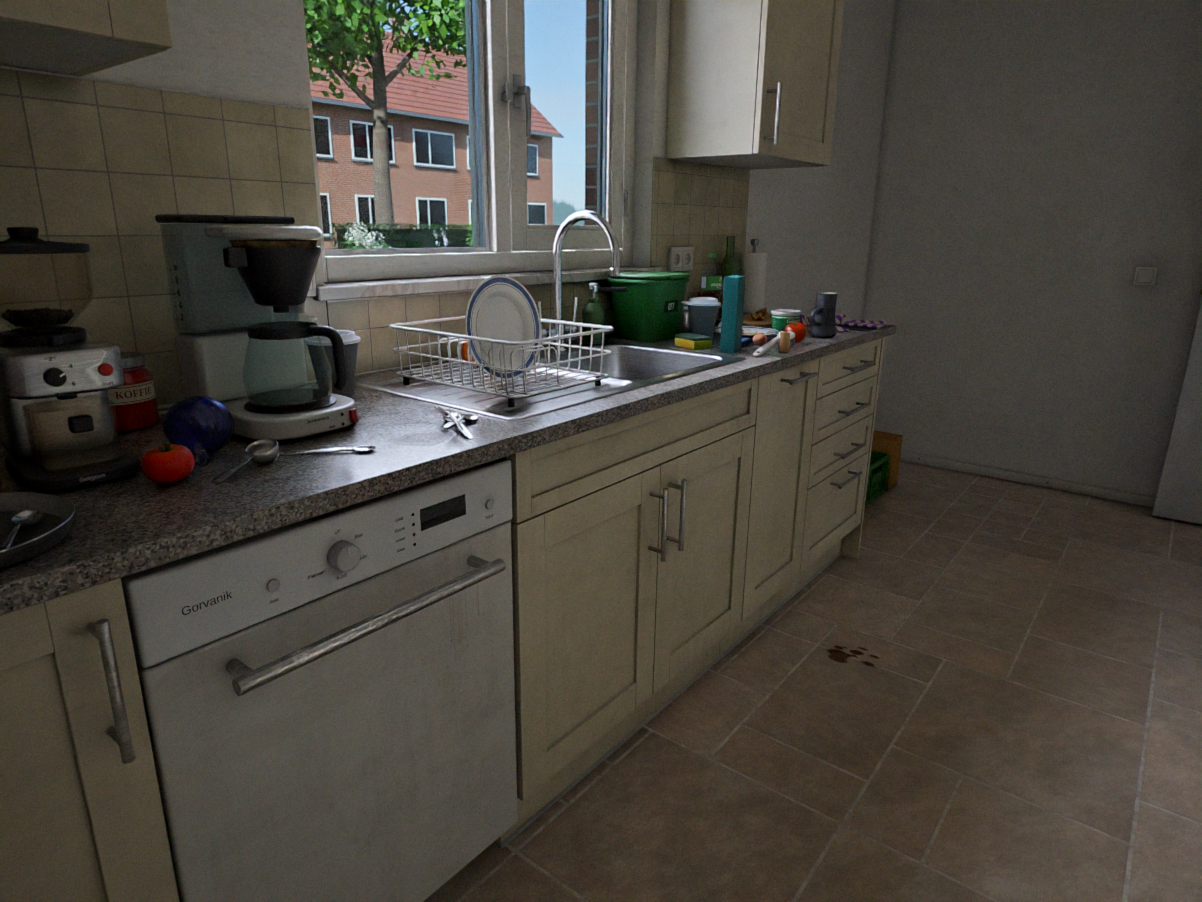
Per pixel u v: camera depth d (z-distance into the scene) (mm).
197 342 1169
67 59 1044
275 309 1162
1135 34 3177
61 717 788
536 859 1508
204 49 1301
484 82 1916
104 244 1229
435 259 1859
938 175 3759
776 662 2204
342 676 1064
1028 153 3503
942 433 4008
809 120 2473
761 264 2795
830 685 2096
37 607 745
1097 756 1823
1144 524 3281
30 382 874
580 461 1416
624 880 1462
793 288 3371
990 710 1994
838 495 2620
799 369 2133
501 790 1403
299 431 1136
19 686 752
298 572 973
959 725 1932
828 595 2612
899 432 4149
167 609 849
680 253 2557
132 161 1239
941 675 2148
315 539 985
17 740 760
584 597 1507
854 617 2465
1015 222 3594
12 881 779
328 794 1083
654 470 1615
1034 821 1620
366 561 1056
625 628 1653
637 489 1575
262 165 1407
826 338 2299
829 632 2373
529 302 1544
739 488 1963
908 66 3740
